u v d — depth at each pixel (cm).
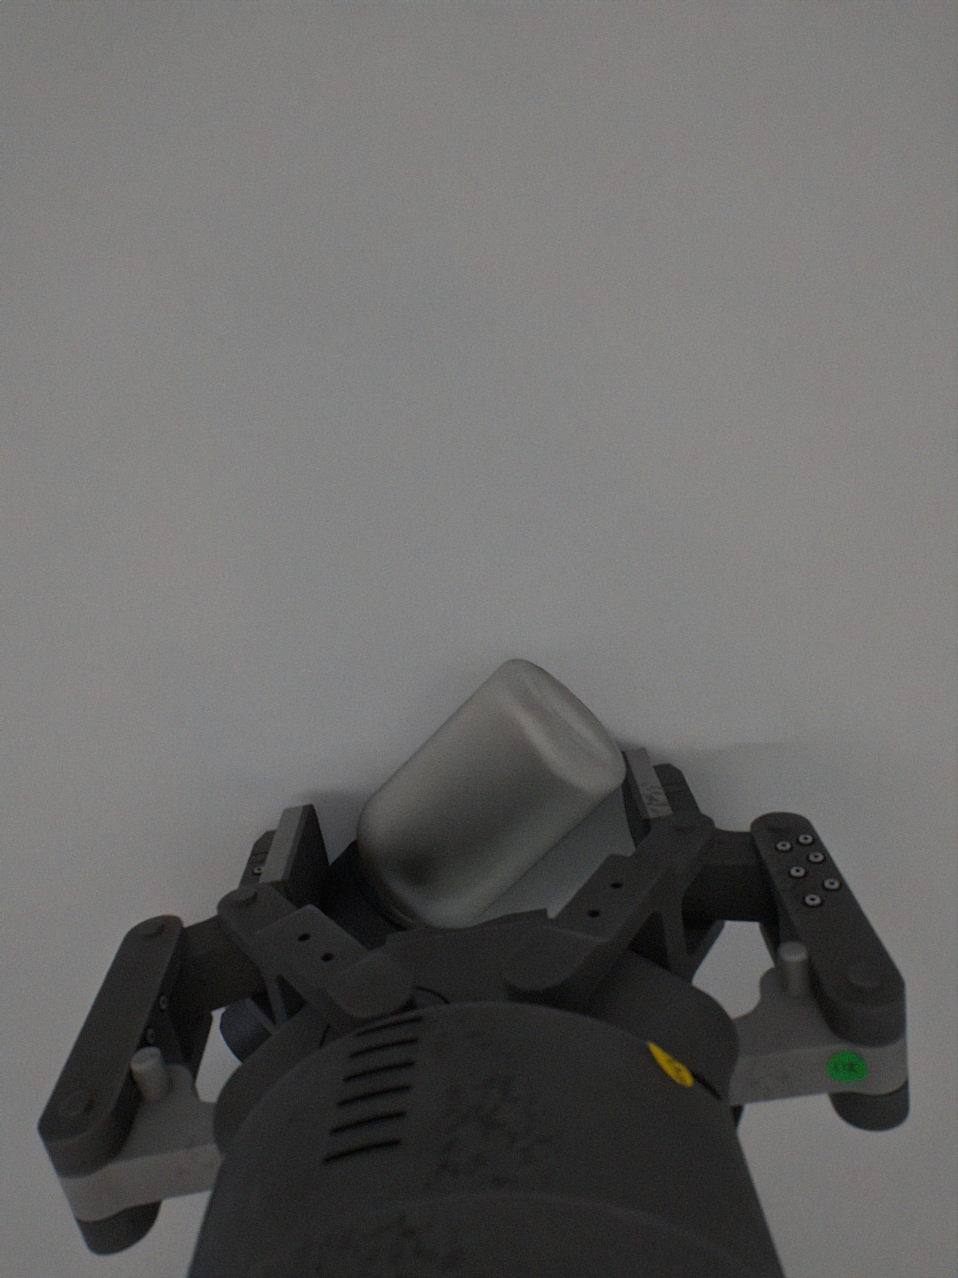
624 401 24.4
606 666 25.3
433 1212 9.7
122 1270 28.2
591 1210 9.9
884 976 15.3
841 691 25.2
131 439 24.8
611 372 24.3
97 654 25.6
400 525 24.9
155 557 25.2
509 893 26.3
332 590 25.2
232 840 26.3
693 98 23.3
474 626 25.3
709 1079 14.3
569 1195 10.0
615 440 24.5
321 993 16.3
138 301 24.3
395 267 24.1
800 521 24.7
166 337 24.4
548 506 24.8
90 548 25.2
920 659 25.1
